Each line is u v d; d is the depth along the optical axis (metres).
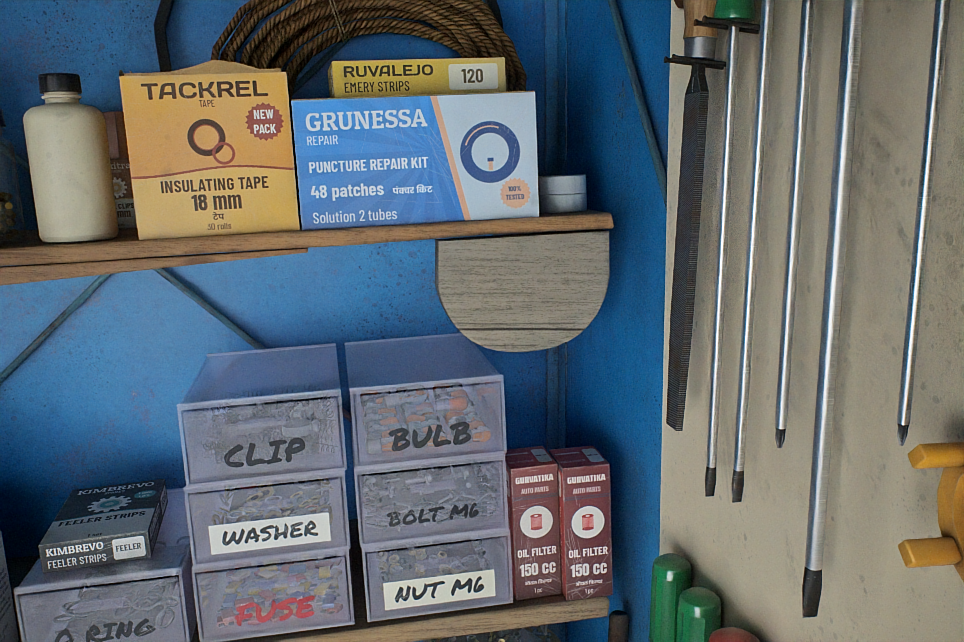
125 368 1.066
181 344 1.073
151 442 1.088
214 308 1.056
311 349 1.101
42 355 1.047
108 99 1.009
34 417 1.058
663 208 0.775
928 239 0.381
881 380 0.419
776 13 0.499
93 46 0.996
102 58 1.000
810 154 0.471
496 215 0.808
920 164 0.352
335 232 0.777
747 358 0.503
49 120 0.727
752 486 0.557
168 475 1.099
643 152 0.817
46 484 1.075
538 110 1.097
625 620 0.894
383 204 0.790
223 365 1.086
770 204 0.517
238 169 0.765
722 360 0.592
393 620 0.867
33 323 1.039
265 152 0.767
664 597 0.650
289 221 0.782
